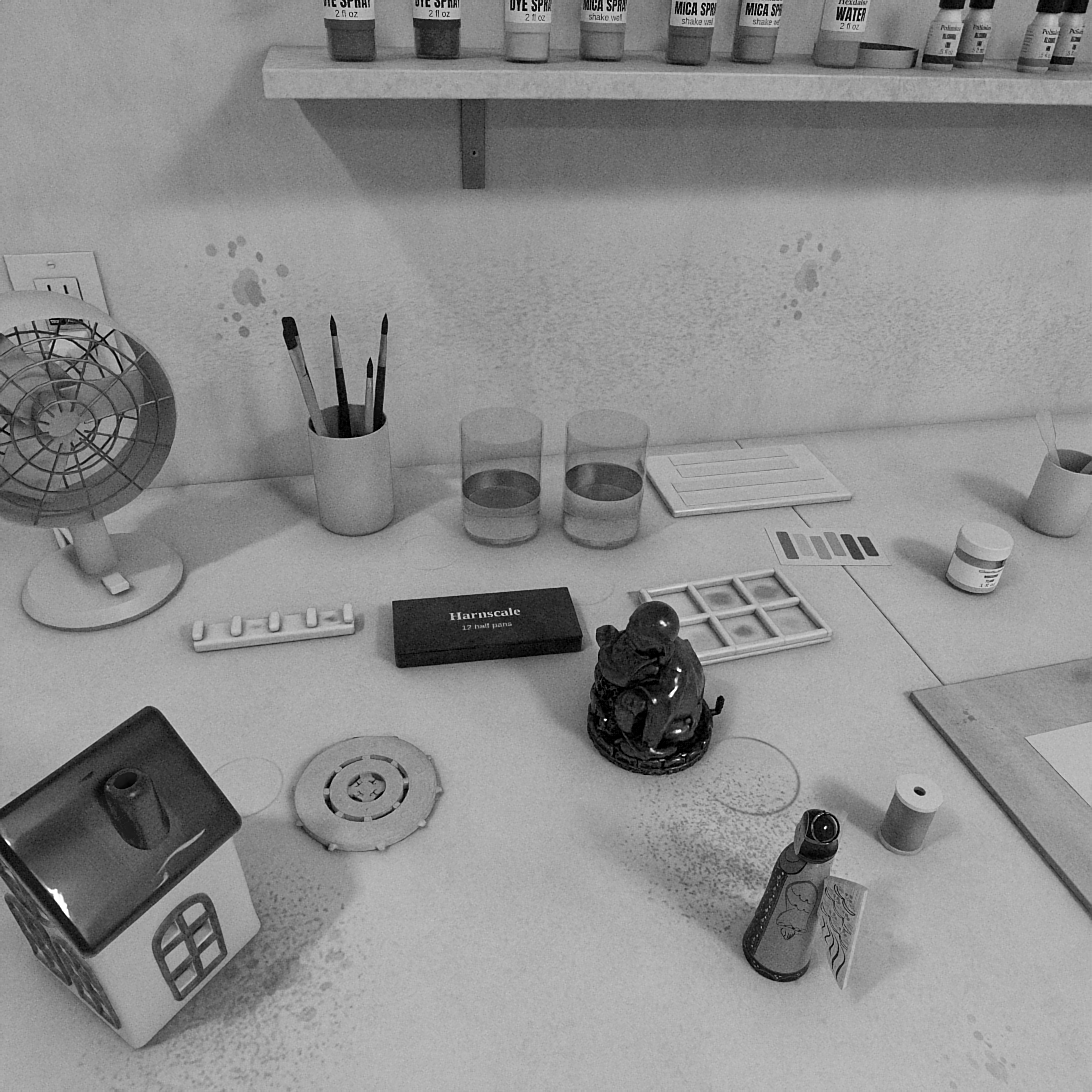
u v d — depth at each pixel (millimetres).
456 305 824
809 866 417
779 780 572
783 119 794
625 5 629
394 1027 433
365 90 566
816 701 634
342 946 467
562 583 742
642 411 937
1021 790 563
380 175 745
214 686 626
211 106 687
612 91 600
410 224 773
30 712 599
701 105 771
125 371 619
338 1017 436
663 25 727
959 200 879
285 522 805
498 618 673
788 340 927
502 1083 413
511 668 652
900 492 887
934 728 615
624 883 505
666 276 855
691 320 889
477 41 703
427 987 450
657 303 870
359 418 794
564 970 460
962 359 993
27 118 663
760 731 607
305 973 454
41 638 662
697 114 775
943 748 599
